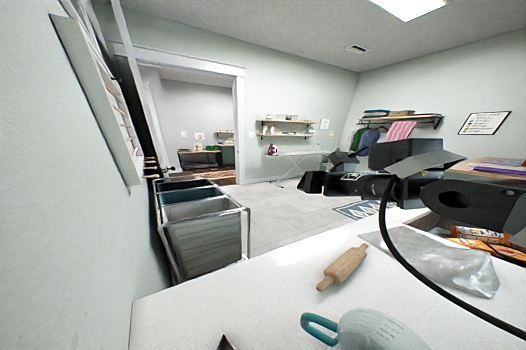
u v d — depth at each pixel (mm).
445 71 2228
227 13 1570
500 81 1915
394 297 352
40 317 139
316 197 2519
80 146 320
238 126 2505
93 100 458
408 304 338
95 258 251
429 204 172
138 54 1682
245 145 2731
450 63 2177
